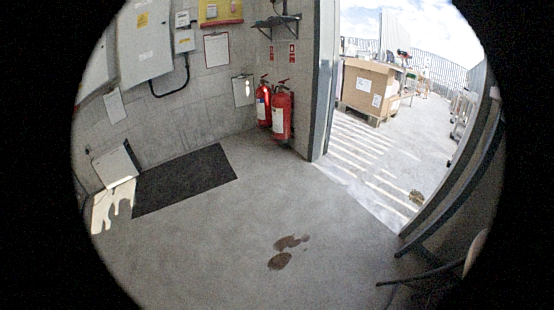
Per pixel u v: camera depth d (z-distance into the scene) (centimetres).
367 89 168.5
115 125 77.1
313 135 110.9
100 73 38.9
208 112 135.3
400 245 61.9
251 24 112.8
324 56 81.1
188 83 110.5
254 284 52.4
